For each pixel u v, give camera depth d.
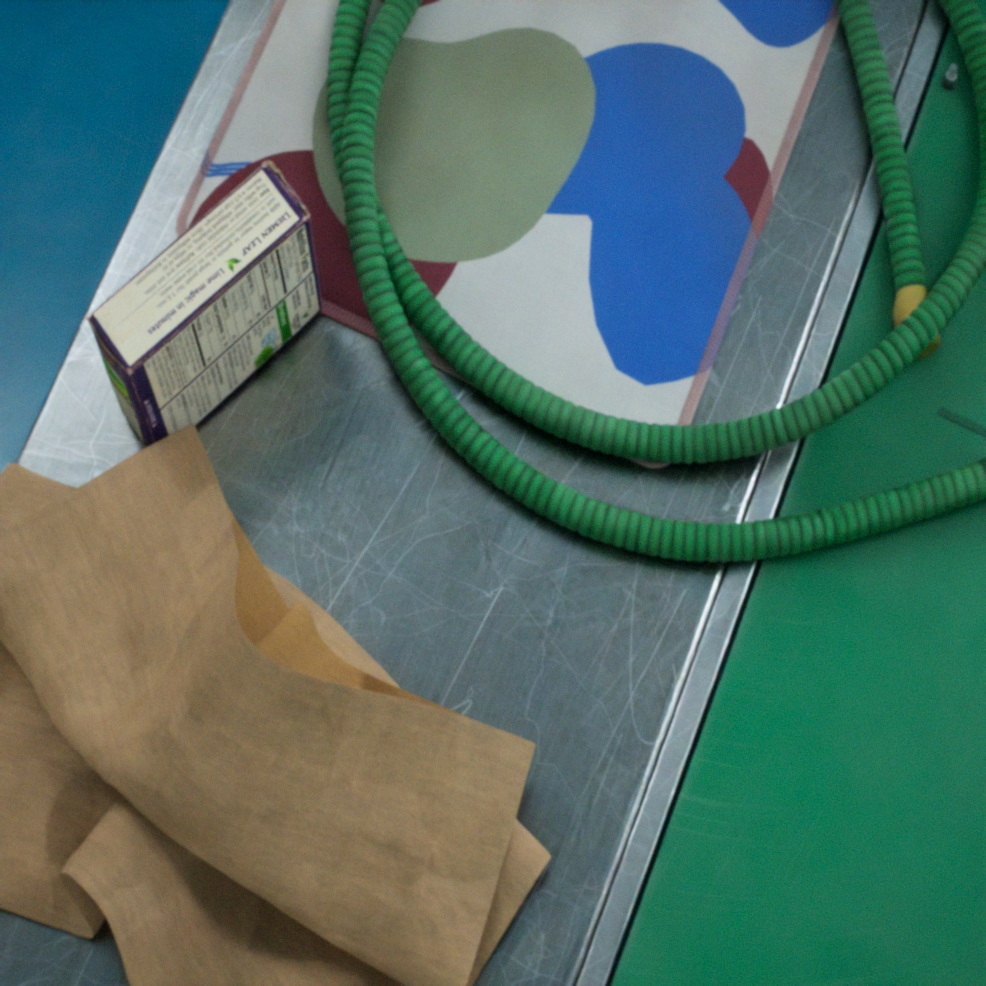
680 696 0.946
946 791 0.930
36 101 1.896
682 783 0.974
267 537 0.964
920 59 1.029
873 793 0.930
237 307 0.932
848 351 0.987
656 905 0.917
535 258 1.000
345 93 1.009
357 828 0.886
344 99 1.008
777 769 0.933
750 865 0.921
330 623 0.937
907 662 0.946
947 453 0.973
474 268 0.998
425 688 0.945
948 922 0.915
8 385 1.822
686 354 0.987
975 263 0.969
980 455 0.973
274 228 0.924
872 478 0.970
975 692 0.942
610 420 0.964
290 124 1.019
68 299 1.844
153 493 0.943
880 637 0.949
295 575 0.959
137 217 1.007
